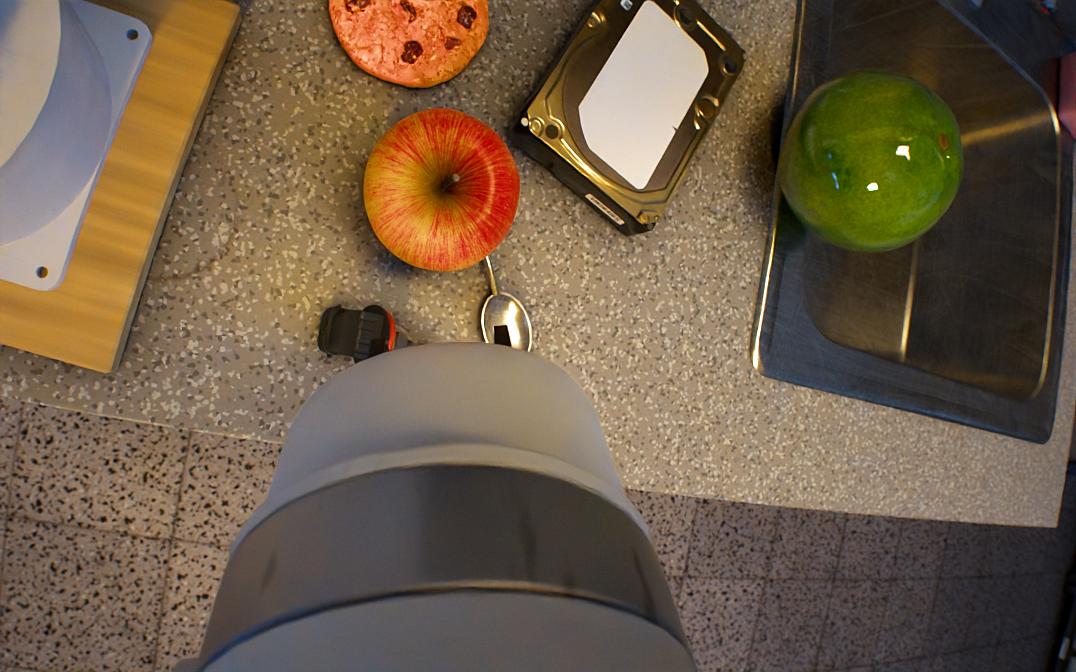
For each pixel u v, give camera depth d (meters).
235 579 0.077
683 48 0.350
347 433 0.109
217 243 0.278
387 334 0.274
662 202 0.345
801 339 0.422
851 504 0.451
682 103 0.350
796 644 1.678
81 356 0.242
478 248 0.261
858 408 0.451
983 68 0.569
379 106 0.306
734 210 0.399
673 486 0.383
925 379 0.482
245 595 0.072
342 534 0.072
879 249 0.363
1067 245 0.589
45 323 0.236
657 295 0.376
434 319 0.320
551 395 0.122
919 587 1.912
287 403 0.292
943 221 0.706
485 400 0.113
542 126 0.315
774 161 0.413
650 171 0.341
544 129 0.315
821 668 1.727
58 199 0.221
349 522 0.074
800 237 0.420
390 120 0.309
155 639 1.039
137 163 0.249
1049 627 2.373
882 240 0.351
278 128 0.287
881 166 0.321
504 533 0.072
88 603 0.994
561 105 0.318
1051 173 0.593
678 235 0.381
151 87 0.250
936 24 0.527
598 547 0.078
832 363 0.435
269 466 1.121
